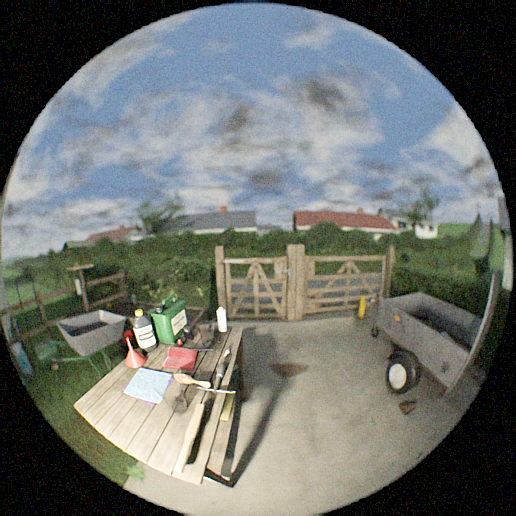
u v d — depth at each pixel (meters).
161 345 0.745
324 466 0.312
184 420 0.316
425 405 0.341
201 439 0.253
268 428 0.748
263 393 1.135
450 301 0.883
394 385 0.742
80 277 1.385
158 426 0.259
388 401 0.661
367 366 1.215
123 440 0.136
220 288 2.576
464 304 0.610
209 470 0.162
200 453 0.198
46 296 0.830
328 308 2.615
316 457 0.412
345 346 1.680
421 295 1.279
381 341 1.562
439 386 0.389
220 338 0.879
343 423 0.649
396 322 1.059
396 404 0.579
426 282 1.423
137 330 0.630
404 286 1.981
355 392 0.931
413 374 0.568
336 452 0.403
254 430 0.734
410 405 0.442
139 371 0.494
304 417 0.813
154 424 0.261
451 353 0.316
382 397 0.739
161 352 0.682
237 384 1.038
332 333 2.048
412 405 0.424
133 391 0.369
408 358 0.696
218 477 0.174
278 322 2.582
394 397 0.665
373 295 2.525
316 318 2.600
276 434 0.684
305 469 0.329
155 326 0.760
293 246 2.419
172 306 0.878
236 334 0.928
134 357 0.539
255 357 1.692
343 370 1.271
